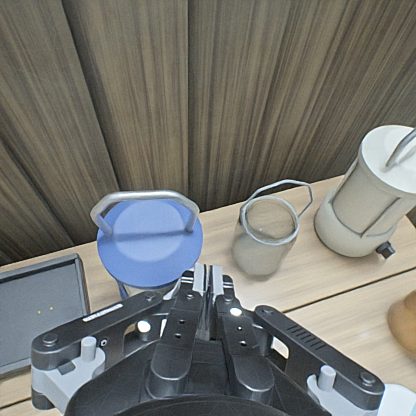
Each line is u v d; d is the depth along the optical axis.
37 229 0.499
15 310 0.411
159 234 0.289
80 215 0.511
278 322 0.149
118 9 0.282
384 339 0.418
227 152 0.488
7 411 0.369
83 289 0.415
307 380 0.127
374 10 0.368
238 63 0.363
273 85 0.415
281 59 0.384
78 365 0.120
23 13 0.259
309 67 0.402
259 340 0.153
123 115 0.379
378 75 0.452
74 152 0.396
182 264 0.285
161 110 0.383
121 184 0.485
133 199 0.245
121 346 0.140
